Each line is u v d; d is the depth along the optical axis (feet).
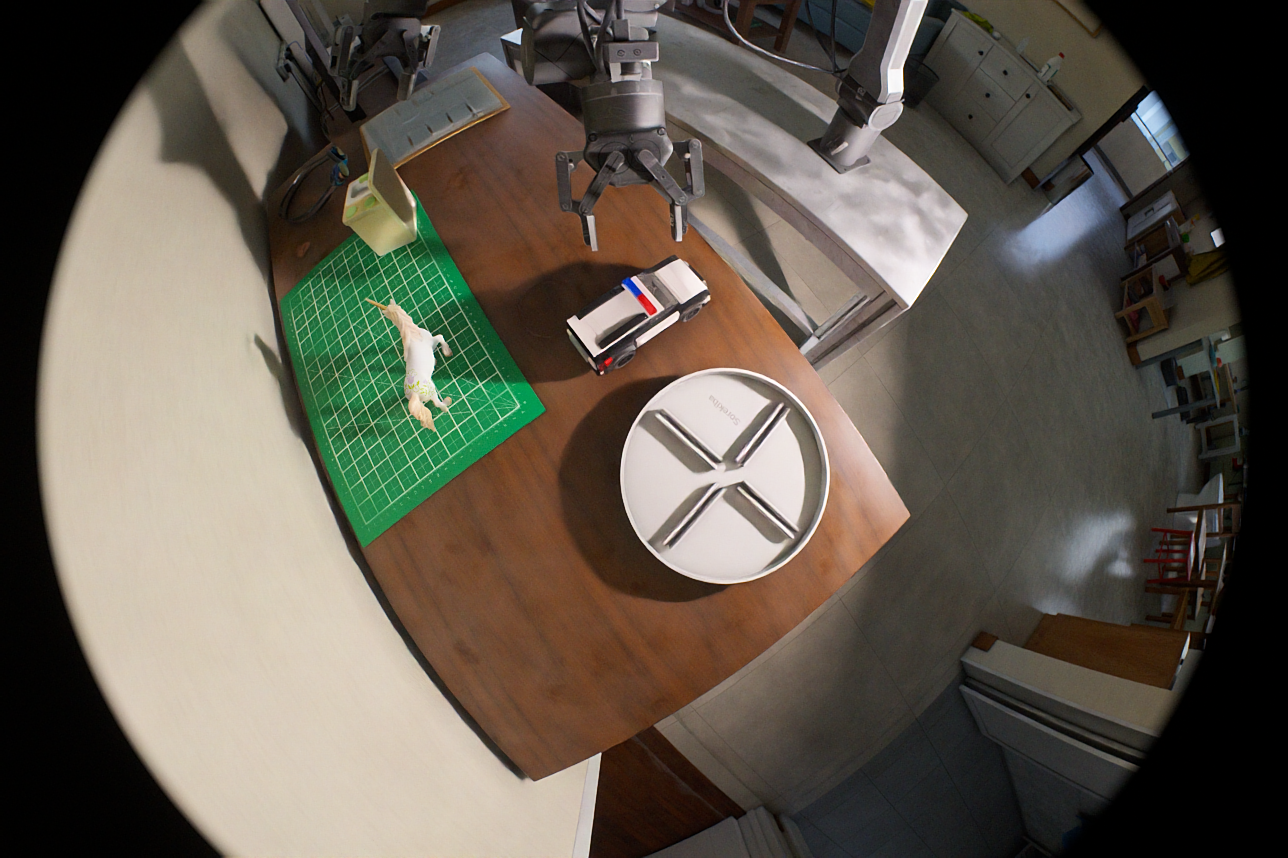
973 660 3.177
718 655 1.246
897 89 0.995
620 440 1.381
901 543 3.675
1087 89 2.134
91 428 0.281
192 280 0.856
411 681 1.104
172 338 0.698
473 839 0.690
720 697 3.354
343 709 0.734
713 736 3.259
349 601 1.099
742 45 4.810
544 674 1.216
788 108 1.631
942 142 5.024
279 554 0.896
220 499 0.741
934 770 3.027
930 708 3.258
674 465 1.329
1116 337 4.494
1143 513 3.733
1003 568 3.604
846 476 1.374
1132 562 3.529
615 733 1.175
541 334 1.446
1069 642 2.632
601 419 1.392
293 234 1.549
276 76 2.327
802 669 3.414
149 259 0.579
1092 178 5.947
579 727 1.176
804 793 3.065
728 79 1.666
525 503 1.332
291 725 0.527
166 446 0.575
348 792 0.511
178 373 0.704
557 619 1.259
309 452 1.361
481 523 1.313
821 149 1.552
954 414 3.967
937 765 3.043
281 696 0.565
